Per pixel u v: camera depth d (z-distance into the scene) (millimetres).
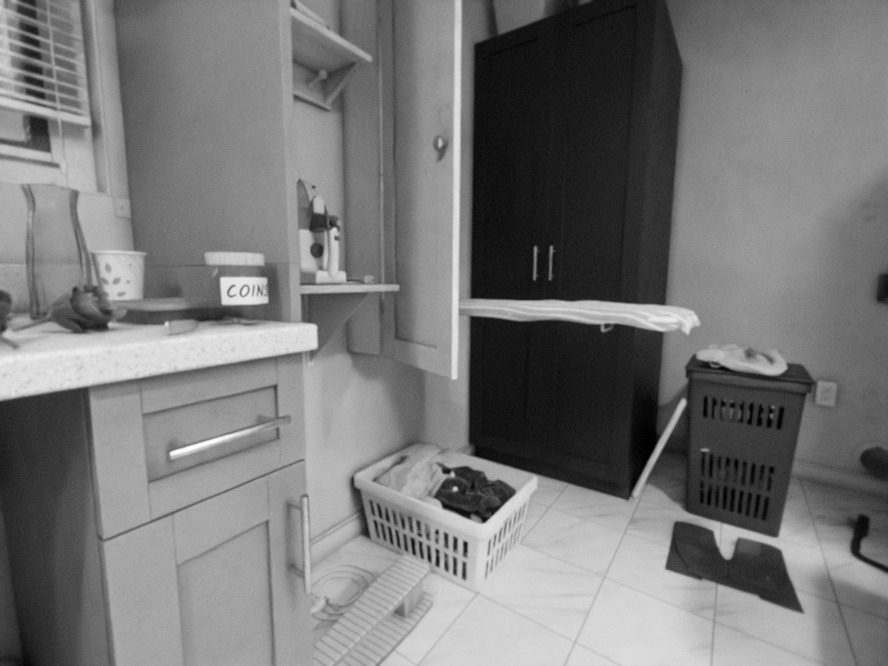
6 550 814
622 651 1107
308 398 1372
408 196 1214
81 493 471
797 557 1487
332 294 1269
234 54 648
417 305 1212
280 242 626
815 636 1157
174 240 826
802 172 1964
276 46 587
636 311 1002
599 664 1069
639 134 1634
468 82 1991
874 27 1787
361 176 1371
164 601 498
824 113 1901
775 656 1095
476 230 2095
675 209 2276
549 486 1987
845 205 1891
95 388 428
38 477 592
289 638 652
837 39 1854
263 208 643
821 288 1965
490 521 1244
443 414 2033
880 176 1819
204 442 481
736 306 2161
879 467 1828
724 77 2098
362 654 1071
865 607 1261
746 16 2026
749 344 2144
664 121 1875
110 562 451
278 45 585
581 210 1797
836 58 1862
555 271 1881
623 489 1869
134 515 466
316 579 1365
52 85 869
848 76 1846
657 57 1638
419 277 1193
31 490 629
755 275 2103
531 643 1129
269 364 588
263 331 551
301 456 644
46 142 870
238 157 669
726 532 1632
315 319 1327
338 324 1266
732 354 1609
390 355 1354
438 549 1435
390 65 1233
